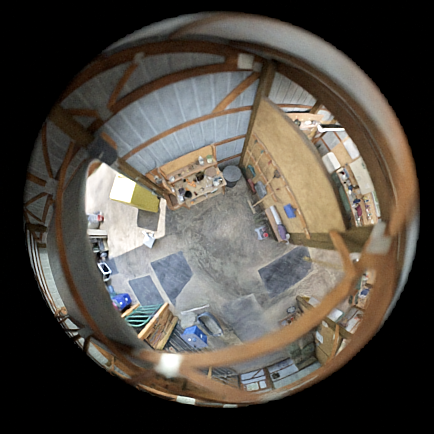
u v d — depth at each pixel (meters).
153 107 0.958
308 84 0.552
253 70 0.793
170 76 0.642
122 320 0.452
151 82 0.608
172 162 1.934
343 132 2.129
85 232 0.551
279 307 2.883
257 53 0.521
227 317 2.860
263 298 2.968
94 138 0.712
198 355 0.353
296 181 1.535
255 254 3.208
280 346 0.281
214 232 3.312
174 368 0.214
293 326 0.378
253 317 2.842
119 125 0.886
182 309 2.894
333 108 0.519
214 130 1.865
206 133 1.858
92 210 3.416
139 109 0.876
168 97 0.925
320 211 1.264
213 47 0.405
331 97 0.446
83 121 0.436
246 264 3.163
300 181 1.450
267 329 2.713
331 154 2.871
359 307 1.823
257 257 3.193
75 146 0.559
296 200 1.705
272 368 1.788
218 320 2.734
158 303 2.906
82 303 0.259
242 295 3.001
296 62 0.225
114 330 0.373
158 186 2.660
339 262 3.056
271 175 2.132
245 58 0.596
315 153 1.036
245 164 3.054
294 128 1.091
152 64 0.410
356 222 2.467
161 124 1.271
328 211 1.119
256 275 3.105
